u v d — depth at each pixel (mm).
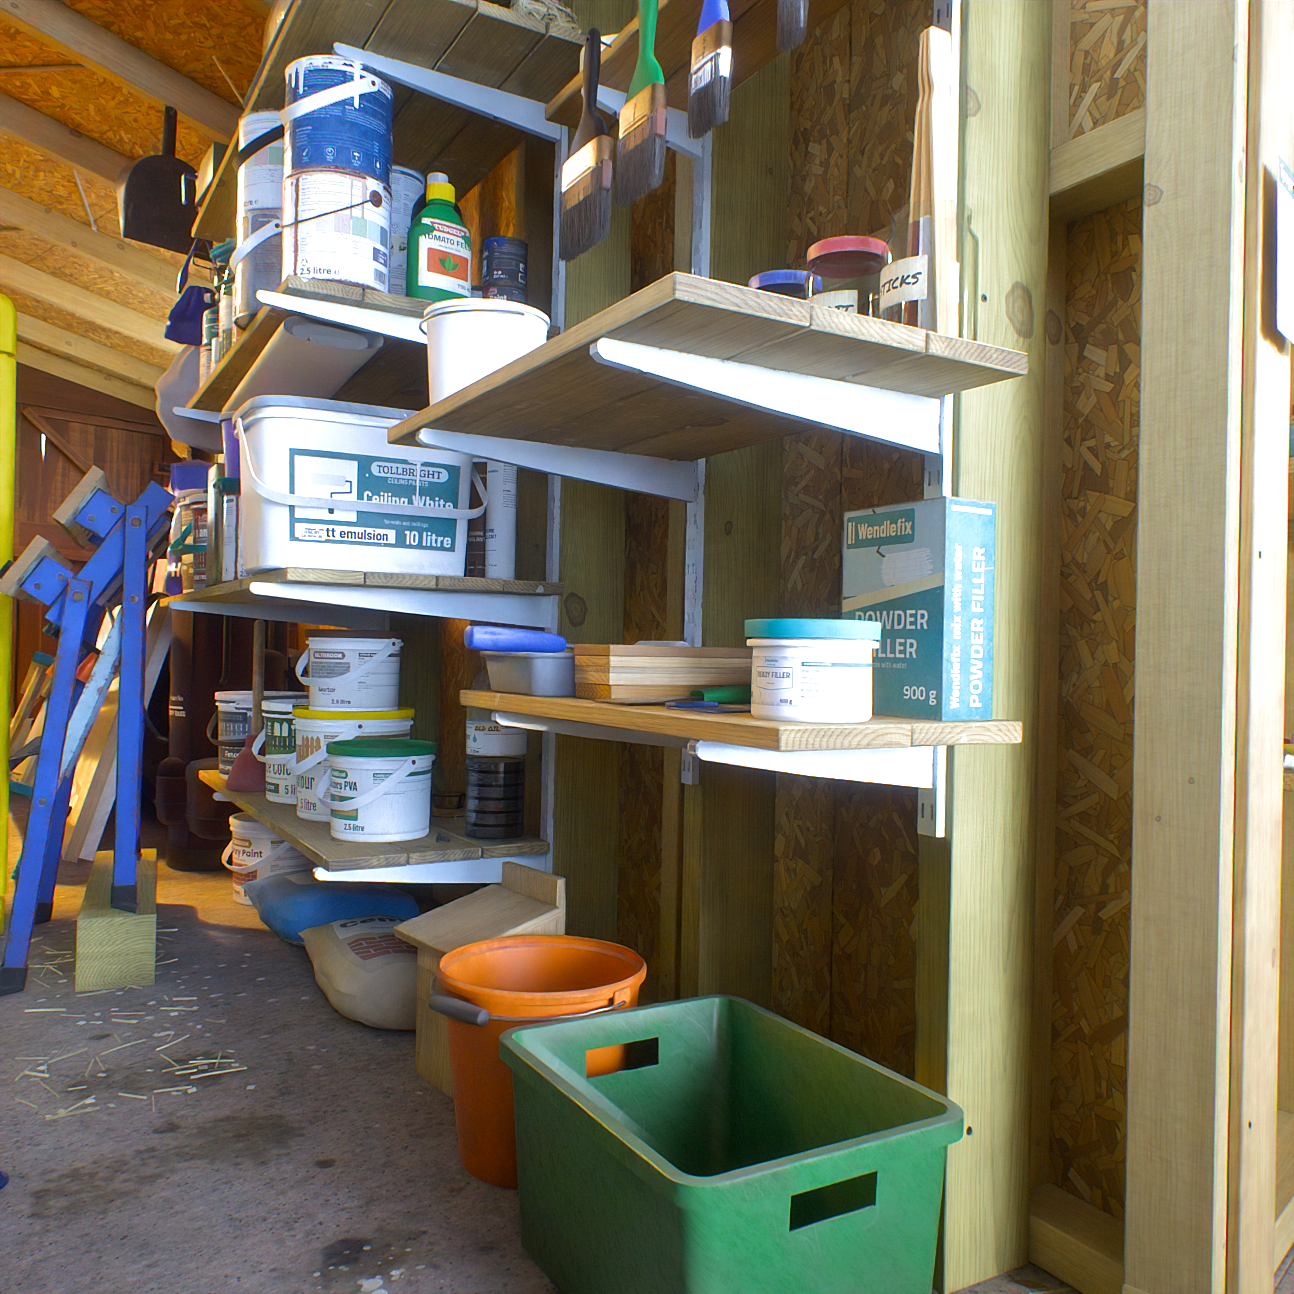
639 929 1925
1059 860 1164
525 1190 1087
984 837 1058
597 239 1240
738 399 933
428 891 2620
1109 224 1127
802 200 1568
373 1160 1285
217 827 2817
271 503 1532
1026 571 1086
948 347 903
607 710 1046
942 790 1044
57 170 3573
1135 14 1106
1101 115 1138
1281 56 998
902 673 964
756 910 1453
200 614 2880
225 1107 1423
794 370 954
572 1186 993
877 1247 912
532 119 1770
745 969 1445
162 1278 1038
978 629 943
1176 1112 952
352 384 2114
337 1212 1165
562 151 1790
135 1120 1379
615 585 1833
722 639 1423
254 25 2709
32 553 1822
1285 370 1023
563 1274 1017
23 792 2699
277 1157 1287
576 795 1799
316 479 1539
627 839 1969
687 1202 812
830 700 866
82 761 3462
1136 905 978
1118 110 1120
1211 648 940
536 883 1560
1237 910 951
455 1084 1265
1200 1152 938
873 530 1000
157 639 3073
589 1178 962
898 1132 907
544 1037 1142
